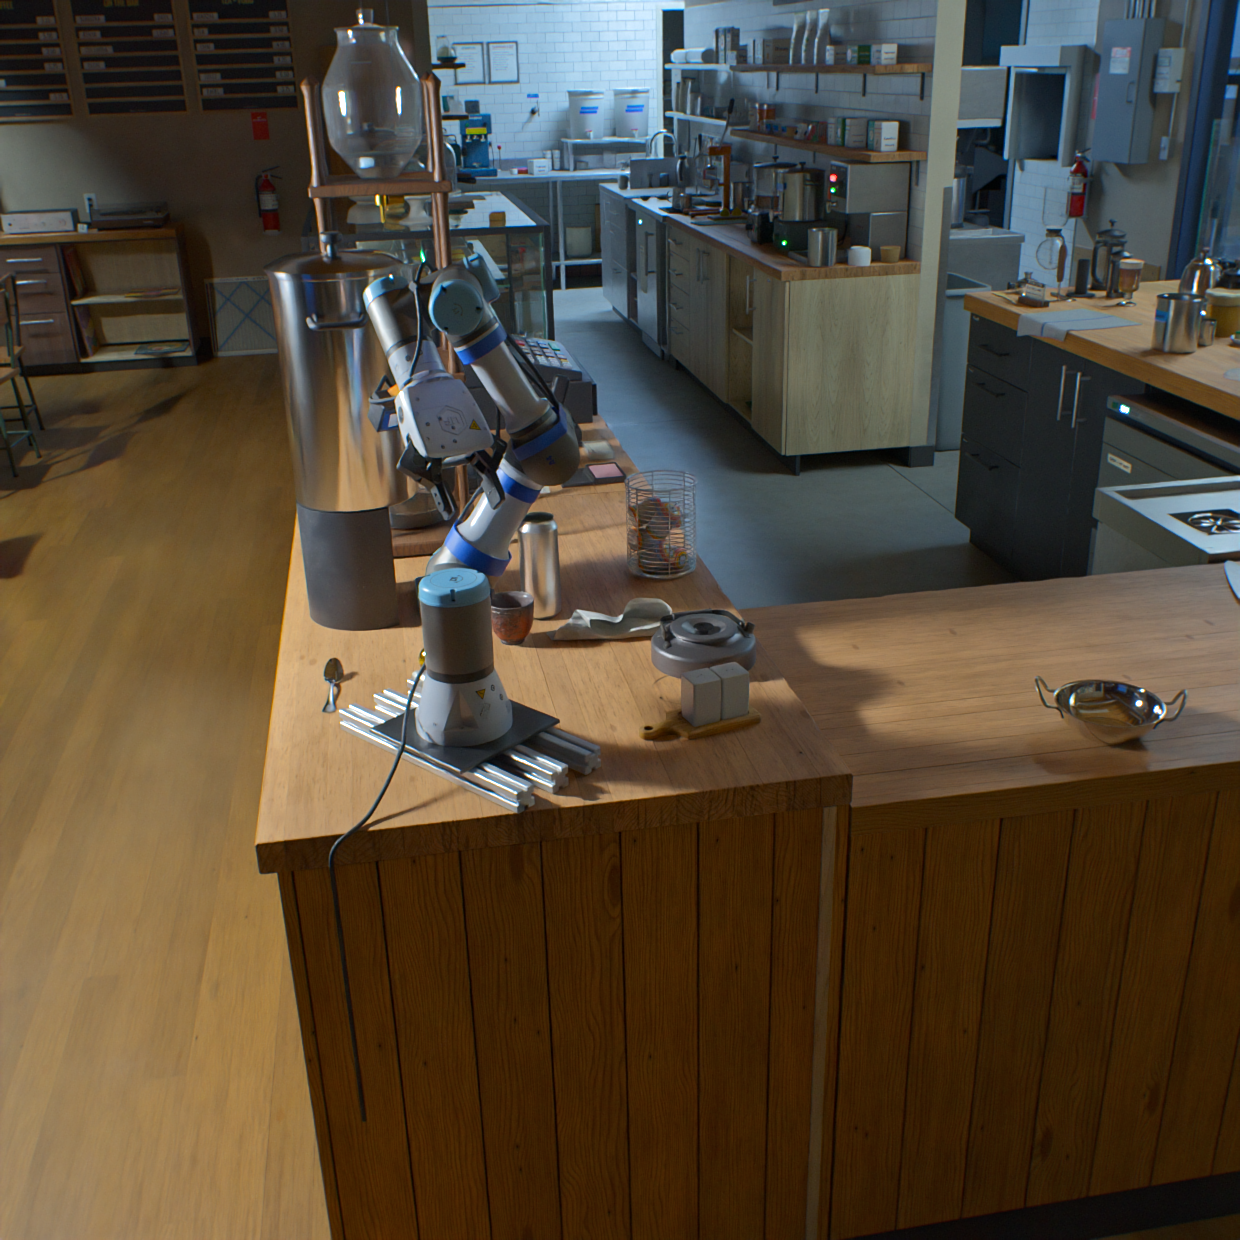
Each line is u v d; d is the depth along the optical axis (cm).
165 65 820.0
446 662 168.6
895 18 576.1
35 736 385.9
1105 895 185.0
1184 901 188.0
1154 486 285.8
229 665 428.0
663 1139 187.7
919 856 176.6
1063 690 191.7
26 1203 226.6
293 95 837.5
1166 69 714.2
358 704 191.4
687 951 175.8
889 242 581.5
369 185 221.8
